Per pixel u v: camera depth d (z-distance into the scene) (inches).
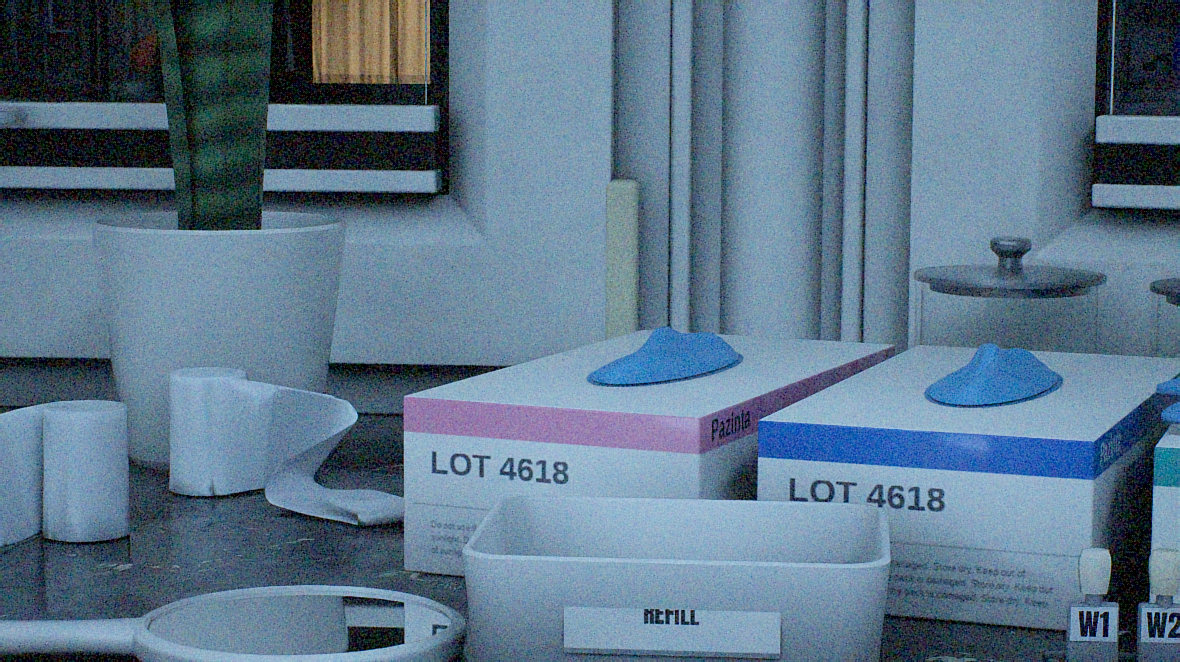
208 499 47.69
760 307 56.15
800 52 55.53
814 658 34.13
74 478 43.64
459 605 39.42
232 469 47.92
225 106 50.42
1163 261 52.90
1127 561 40.57
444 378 57.33
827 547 38.04
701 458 39.57
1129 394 41.95
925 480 38.42
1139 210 53.87
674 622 34.19
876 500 38.72
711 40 56.32
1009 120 53.67
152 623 36.42
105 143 56.91
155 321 49.78
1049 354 46.71
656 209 56.44
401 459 51.97
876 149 55.53
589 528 38.36
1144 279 53.06
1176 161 52.96
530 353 56.28
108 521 43.90
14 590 40.24
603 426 40.08
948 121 54.12
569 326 56.13
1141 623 33.14
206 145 50.54
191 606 37.46
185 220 51.00
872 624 34.14
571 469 40.37
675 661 34.32
